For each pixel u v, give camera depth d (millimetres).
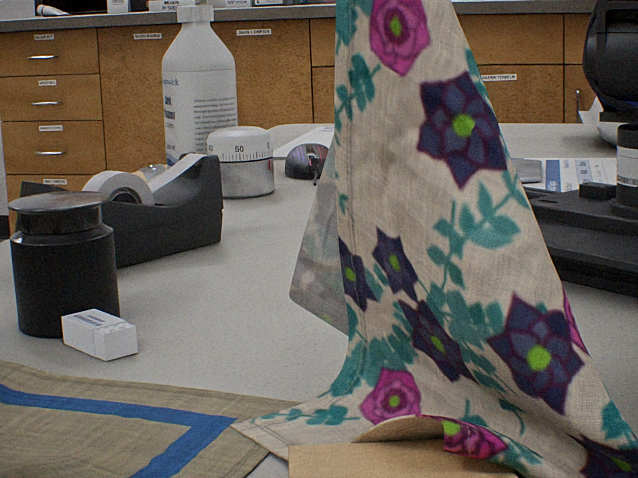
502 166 376
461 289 382
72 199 603
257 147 994
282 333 597
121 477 417
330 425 461
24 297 601
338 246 468
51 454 438
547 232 699
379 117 399
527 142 1303
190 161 818
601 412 366
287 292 679
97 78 3489
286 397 500
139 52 3428
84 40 3472
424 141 381
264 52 3314
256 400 495
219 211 817
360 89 406
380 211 416
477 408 435
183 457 434
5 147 3642
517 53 3103
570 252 651
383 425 382
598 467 392
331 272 476
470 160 374
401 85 384
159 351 573
